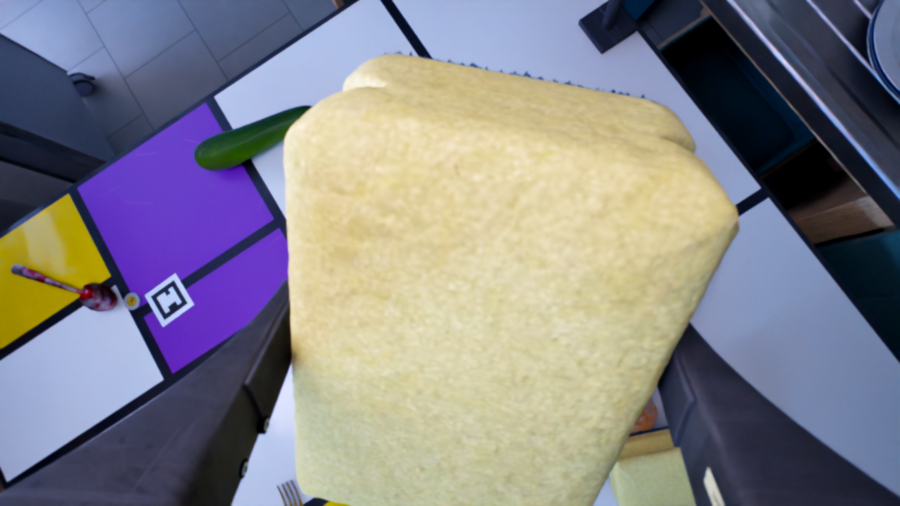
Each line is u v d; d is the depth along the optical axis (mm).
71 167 1507
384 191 98
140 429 105
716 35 1418
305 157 98
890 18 653
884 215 714
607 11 724
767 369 687
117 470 97
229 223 795
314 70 814
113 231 814
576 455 129
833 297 690
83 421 777
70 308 804
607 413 120
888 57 647
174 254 798
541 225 97
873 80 674
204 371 117
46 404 787
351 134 96
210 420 106
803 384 680
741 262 709
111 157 1637
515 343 112
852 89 675
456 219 98
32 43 1868
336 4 1584
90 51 1838
